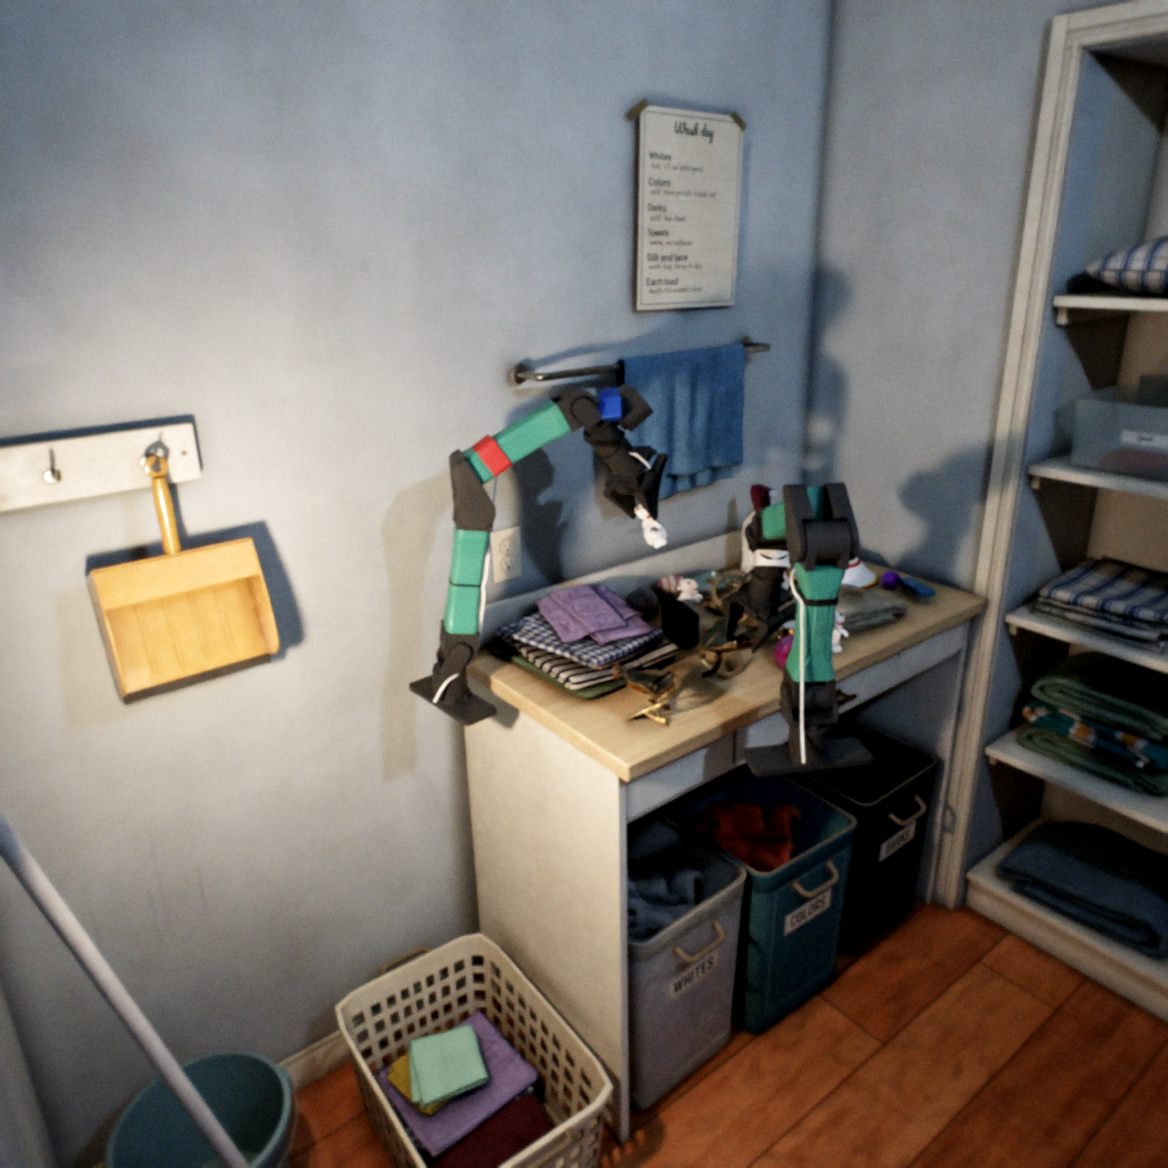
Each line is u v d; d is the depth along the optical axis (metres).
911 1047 1.989
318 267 1.505
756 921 1.901
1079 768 2.117
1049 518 2.117
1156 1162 1.736
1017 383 1.929
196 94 1.328
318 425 1.576
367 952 1.950
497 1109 1.765
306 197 1.463
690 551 2.204
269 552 1.580
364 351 1.593
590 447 1.971
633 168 1.849
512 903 1.933
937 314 2.049
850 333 2.241
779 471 2.396
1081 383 2.038
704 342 2.103
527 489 1.895
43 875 1.014
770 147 2.071
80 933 1.053
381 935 1.962
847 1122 1.824
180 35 1.296
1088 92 1.736
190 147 1.341
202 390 1.441
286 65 1.394
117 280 1.327
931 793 2.263
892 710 2.351
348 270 1.538
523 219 1.722
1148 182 1.986
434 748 1.920
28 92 1.205
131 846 1.563
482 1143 1.720
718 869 1.925
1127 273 1.747
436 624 1.840
